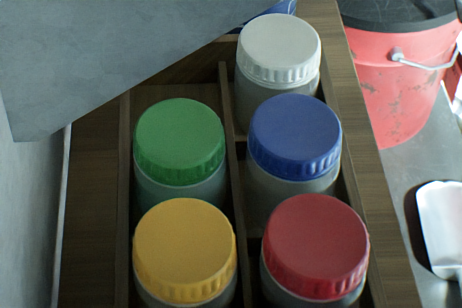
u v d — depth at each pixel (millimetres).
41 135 371
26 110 359
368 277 444
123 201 488
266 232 418
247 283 453
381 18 884
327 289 399
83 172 555
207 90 596
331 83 554
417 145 1063
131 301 462
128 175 503
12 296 385
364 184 537
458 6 814
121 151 517
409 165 1040
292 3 625
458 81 1045
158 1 317
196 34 329
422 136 1074
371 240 462
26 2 316
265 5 319
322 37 645
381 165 548
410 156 1050
